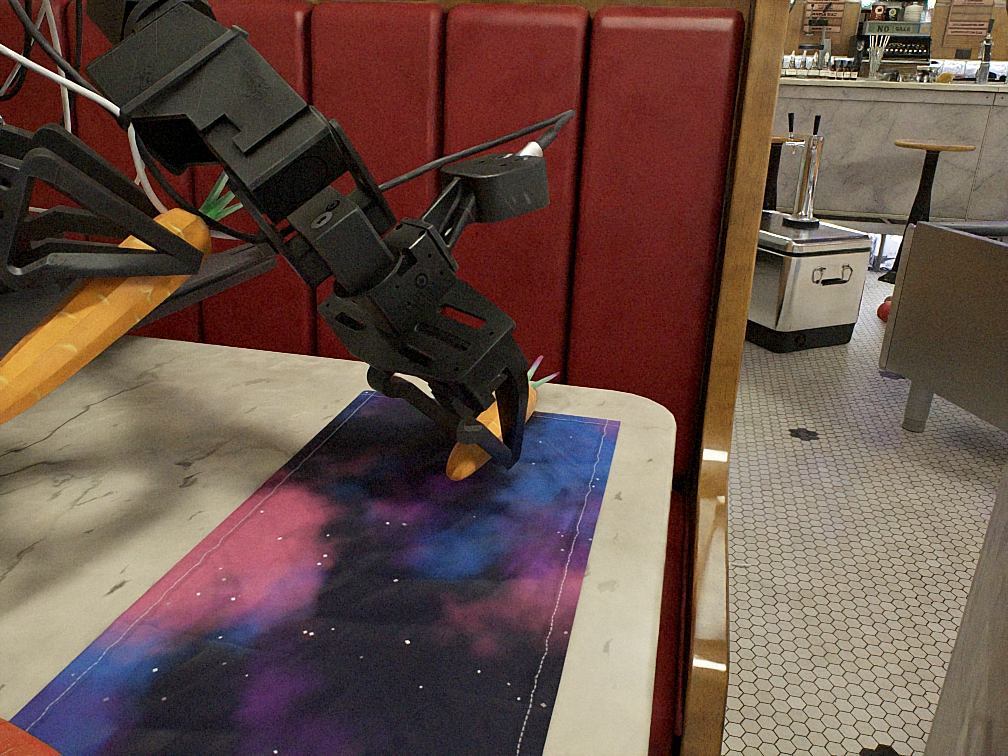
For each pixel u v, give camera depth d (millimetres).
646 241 987
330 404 586
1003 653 537
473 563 404
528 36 953
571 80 957
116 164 1124
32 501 449
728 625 752
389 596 377
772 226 3127
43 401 576
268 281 1120
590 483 485
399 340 419
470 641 350
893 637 1523
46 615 359
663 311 1006
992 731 514
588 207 992
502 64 969
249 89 362
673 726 714
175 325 1173
